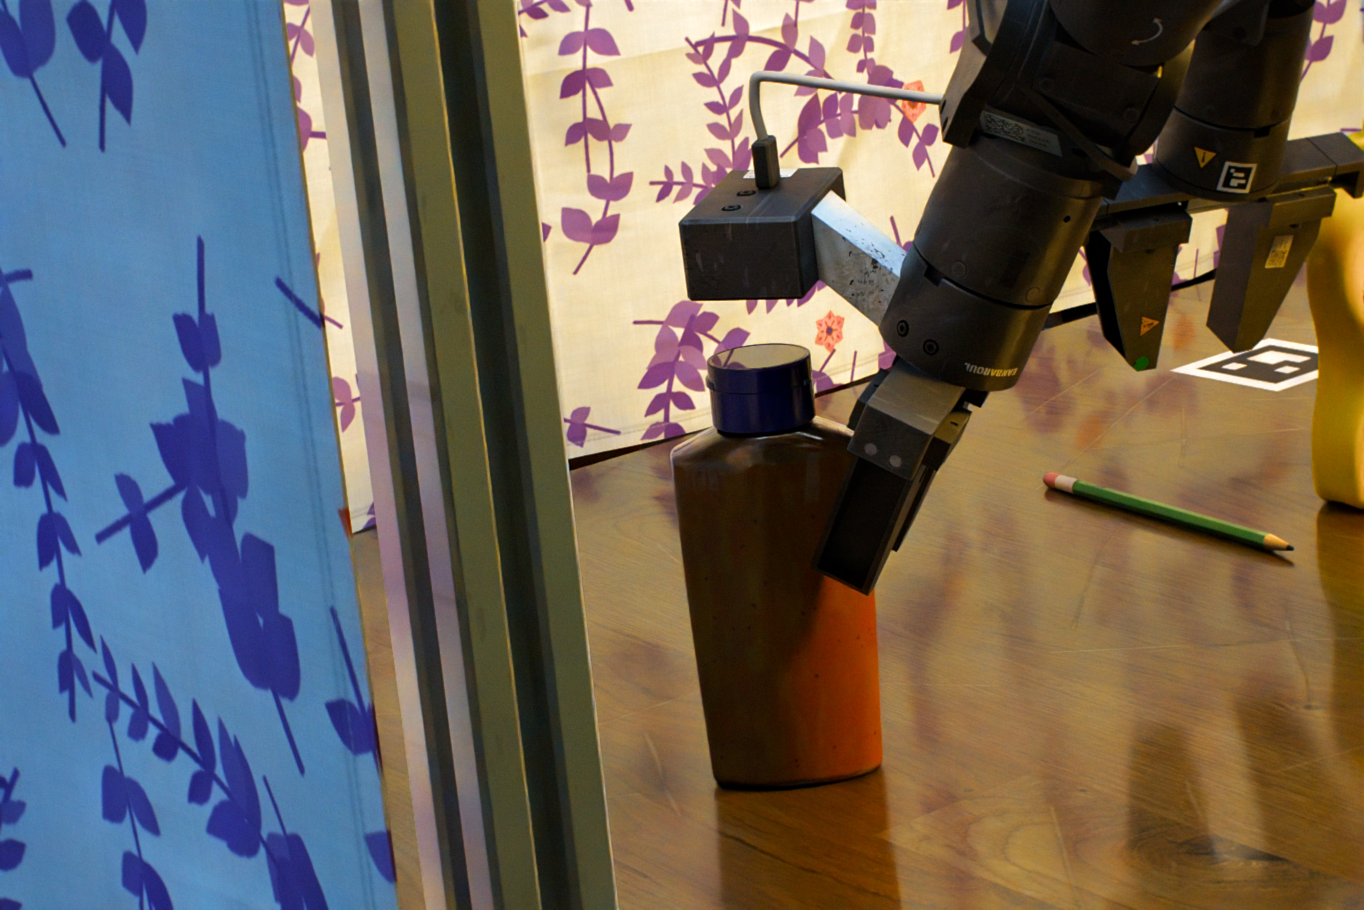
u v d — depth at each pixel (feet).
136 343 2.370
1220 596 4.976
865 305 4.206
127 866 2.610
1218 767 4.343
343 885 2.280
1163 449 5.723
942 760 4.461
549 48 5.860
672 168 6.009
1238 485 5.487
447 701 2.264
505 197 2.190
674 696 4.797
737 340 6.152
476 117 2.177
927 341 4.140
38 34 2.371
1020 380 6.235
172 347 2.328
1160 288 5.058
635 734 4.667
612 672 4.920
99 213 2.365
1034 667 4.765
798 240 4.131
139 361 2.374
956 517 5.472
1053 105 3.984
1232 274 5.161
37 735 2.696
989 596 5.079
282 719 2.309
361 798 2.228
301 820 2.320
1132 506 5.391
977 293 4.108
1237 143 4.892
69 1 2.322
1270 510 5.345
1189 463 5.630
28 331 2.522
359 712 2.203
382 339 2.225
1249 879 4.000
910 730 4.577
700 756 4.562
